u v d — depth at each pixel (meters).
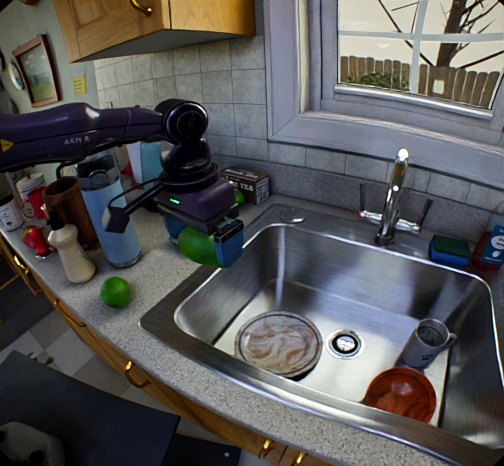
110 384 1.145
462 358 0.439
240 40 0.624
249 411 0.315
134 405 0.450
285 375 0.515
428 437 0.249
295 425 0.293
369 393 0.448
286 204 0.786
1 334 1.325
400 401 0.436
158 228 0.707
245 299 0.694
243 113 0.759
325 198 0.769
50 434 0.375
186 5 0.394
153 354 0.395
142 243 0.652
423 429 0.258
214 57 0.690
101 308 0.475
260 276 0.737
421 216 0.543
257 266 0.708
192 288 0.518
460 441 0.241
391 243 0.602
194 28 0.437
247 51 0.637
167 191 0.309
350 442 0.262
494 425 0.273
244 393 0.340
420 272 0.563
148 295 0.507
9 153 0.175
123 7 0.390
